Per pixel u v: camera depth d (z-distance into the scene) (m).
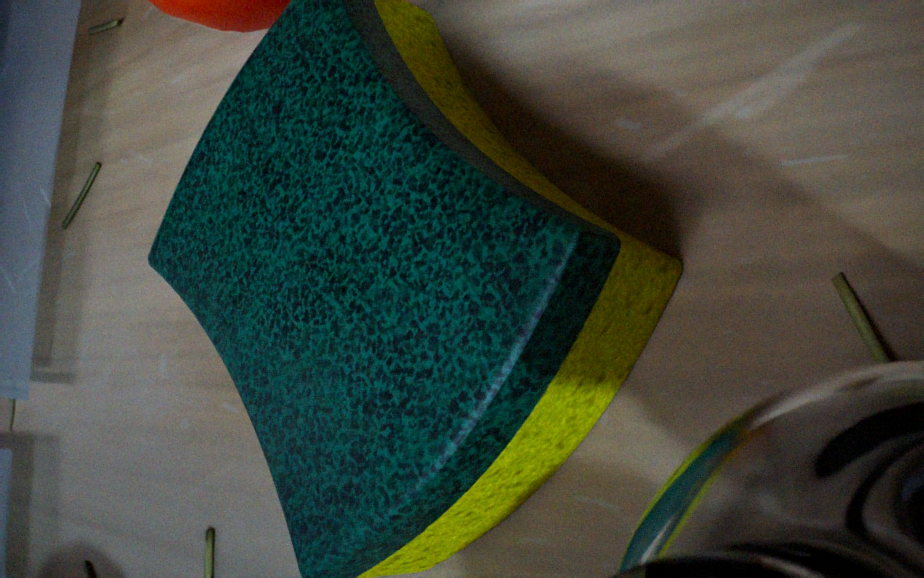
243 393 0.159
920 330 0.115
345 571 0.142
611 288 0.127
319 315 0.148
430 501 0.133
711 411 0.132
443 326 0.131
